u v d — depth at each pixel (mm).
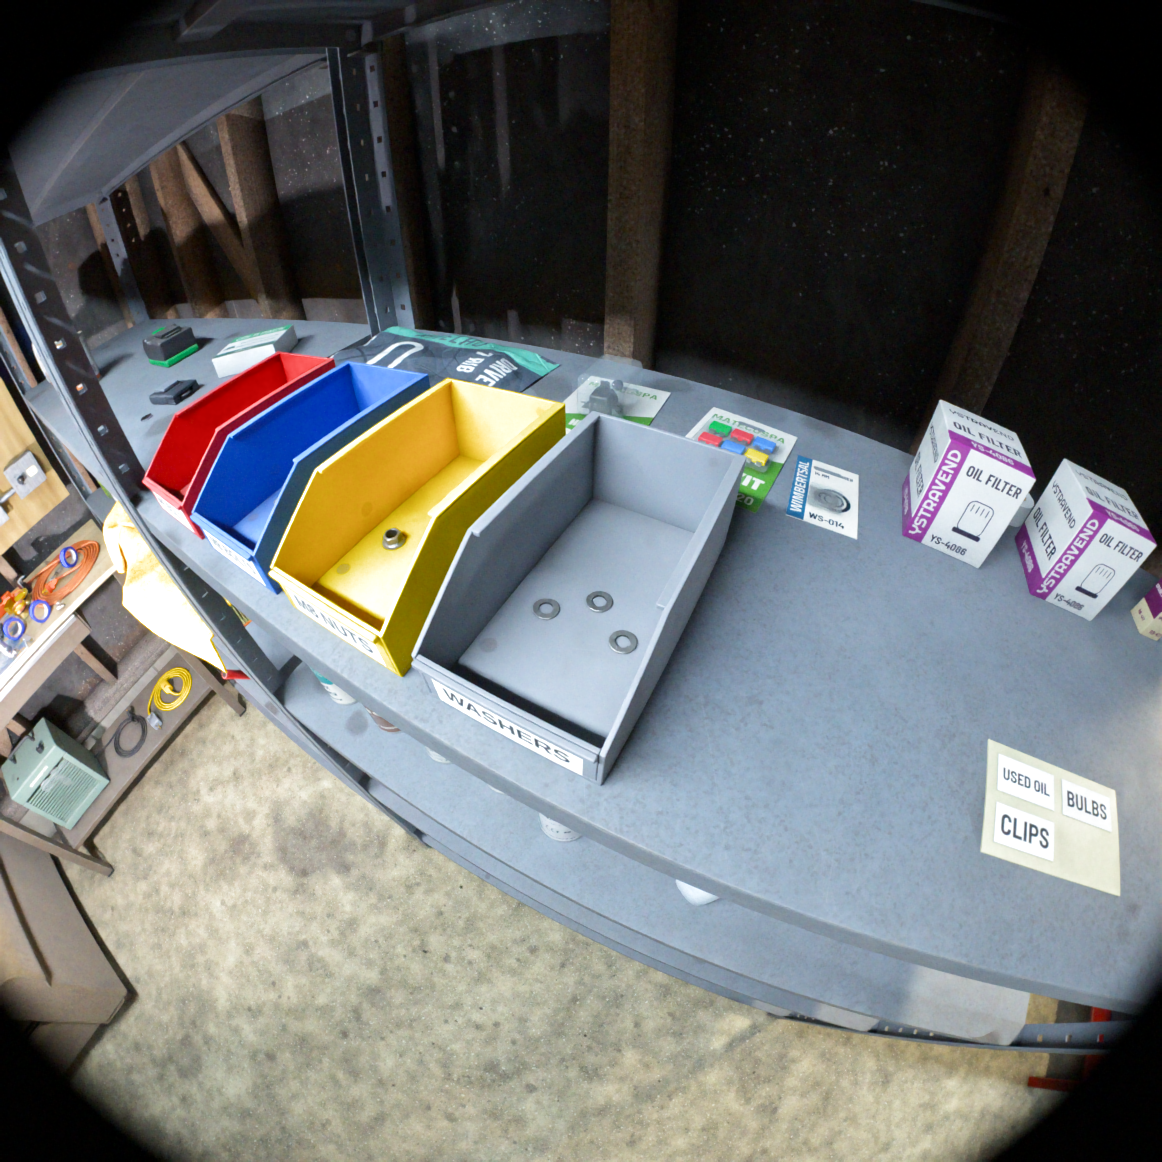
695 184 456
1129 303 270
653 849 208
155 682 1510
